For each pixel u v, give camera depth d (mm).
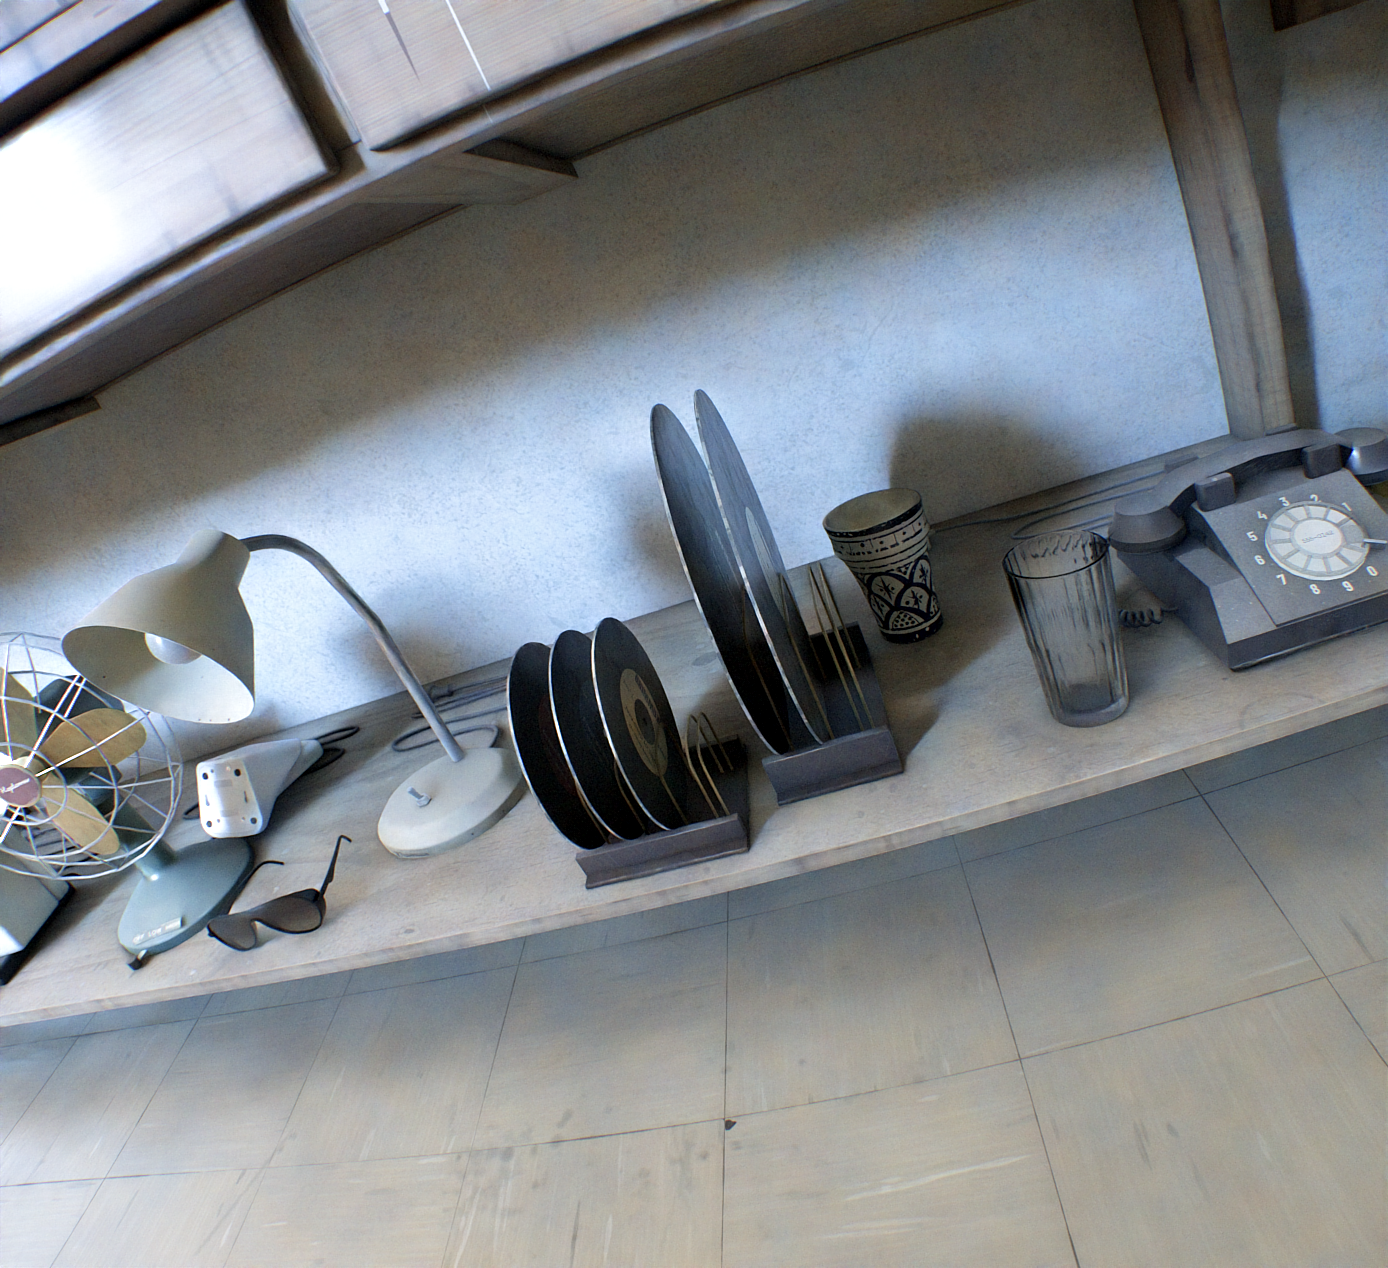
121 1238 719
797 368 959
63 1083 964
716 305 930
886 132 832
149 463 1041
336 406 1000
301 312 946
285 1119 800
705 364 962
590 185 872
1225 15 750
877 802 632
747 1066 691
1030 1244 484
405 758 986
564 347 959
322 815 934
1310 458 618
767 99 823
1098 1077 567
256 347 967
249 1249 668
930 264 896
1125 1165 504
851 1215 545
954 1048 636
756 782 709
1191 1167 486
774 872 621
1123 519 677
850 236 887
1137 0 733
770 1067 683
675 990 797
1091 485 964
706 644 965
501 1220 629
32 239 410
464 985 902
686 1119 664
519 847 747
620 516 1054
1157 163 826
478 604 1120
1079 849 765
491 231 899
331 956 697
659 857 658
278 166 393
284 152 389
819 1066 667
